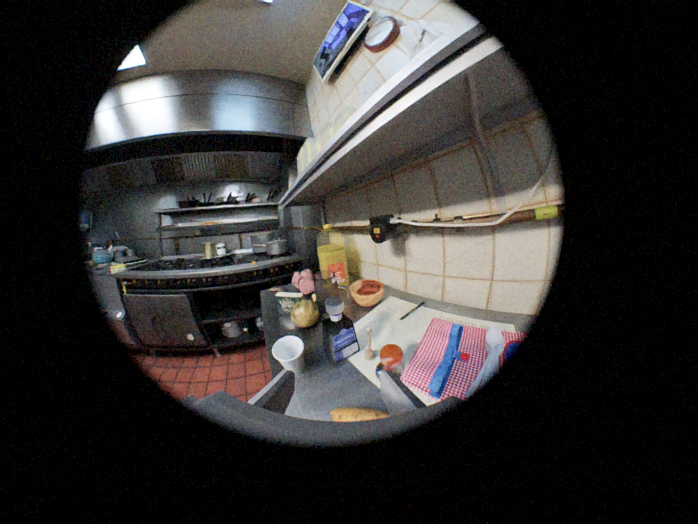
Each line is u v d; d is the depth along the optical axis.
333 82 0.705
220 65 0.644
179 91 0.489
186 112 0.544
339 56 0.479
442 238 0.296
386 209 0.495
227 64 0.668
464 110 0.142
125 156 0.530
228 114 0.721
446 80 0.071
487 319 0.099
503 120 0.094
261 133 0.867
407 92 0.120
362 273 0.631
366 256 0.606
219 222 1.305
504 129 0.103
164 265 0.606
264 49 0.651
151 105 0.361
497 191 0.144
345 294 0.480
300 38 0.613
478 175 0.193
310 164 0.386
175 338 0.346
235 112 0.750
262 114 0.862
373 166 0.484
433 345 0.127
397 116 0.153
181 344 0.352
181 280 0.571
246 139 1.485
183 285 0.569
